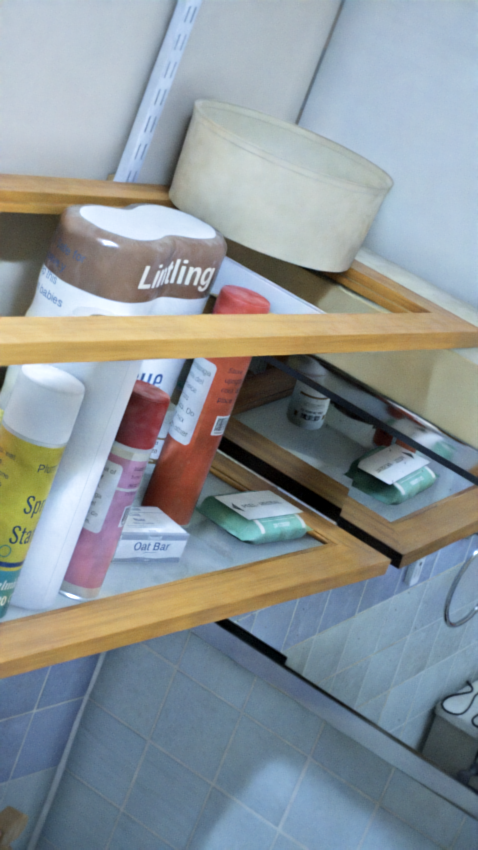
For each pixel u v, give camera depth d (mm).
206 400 2456
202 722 2971
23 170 2432
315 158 2664
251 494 2599
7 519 2097
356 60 2780
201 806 2984
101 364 2109
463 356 2505
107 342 1952
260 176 2452
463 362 2502
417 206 2751
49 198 2366
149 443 2207
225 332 2122
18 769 3017
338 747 2862
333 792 2872
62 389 2064
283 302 2456
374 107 2772
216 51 2614
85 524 2228
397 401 2617
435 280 2746
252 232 2471
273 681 2767
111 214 2369
